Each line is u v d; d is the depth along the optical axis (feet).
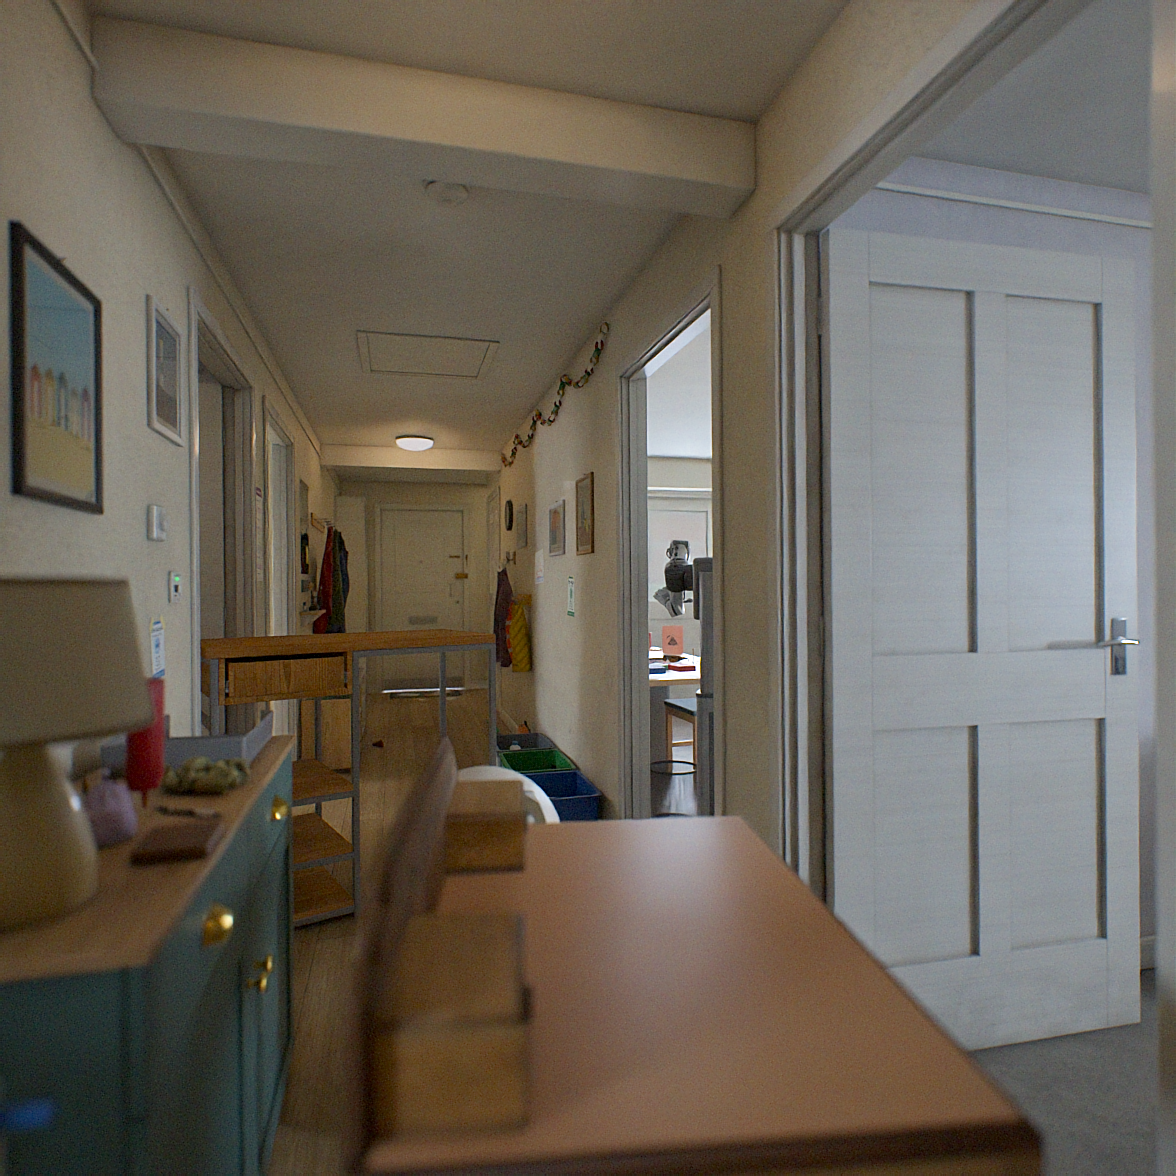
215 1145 3.453
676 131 6.027
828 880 5.857
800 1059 2.173
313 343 11.718
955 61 3.990
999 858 6.105
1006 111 6.084
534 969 2.696
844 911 5.791
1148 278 7.406
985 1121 1.934
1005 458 6.122
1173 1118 2.878
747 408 6.402
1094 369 6.372
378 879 2.110
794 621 5.852
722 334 6.877
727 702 6.838
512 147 5.686
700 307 7.449
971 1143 1.887
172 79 5.090
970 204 6.868
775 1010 2.424
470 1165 1.801
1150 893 7.401
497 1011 1.927
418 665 27.382
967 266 6.043
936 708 5.975
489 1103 1.894
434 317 10.631
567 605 13.195
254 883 4.302
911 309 5.980
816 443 5.904
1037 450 6.243
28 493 3.955
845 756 5.795
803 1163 1.846
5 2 3.872
